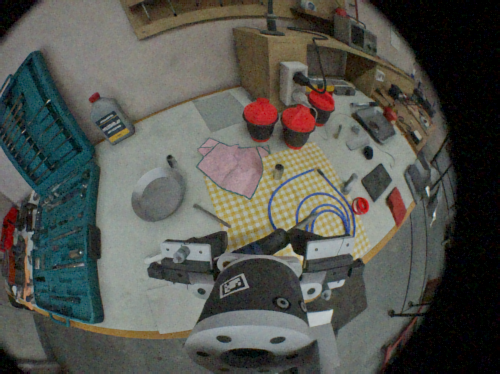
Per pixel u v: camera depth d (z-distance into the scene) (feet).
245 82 1.818
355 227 0.903
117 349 3.011
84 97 1.565
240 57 1.543
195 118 1.846
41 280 1.210
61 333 3.261
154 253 1.191
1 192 1.856
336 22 0.658
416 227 1.981
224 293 0.220
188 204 1.361
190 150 1.624
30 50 0.496
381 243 0.762
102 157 1.977
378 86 1.555
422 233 1.656
